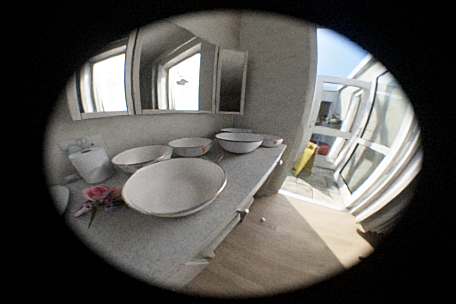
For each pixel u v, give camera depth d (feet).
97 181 0.650
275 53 1.552
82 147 0.682
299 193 3.505
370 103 2.430
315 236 1.763
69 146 0.561
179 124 1.712
